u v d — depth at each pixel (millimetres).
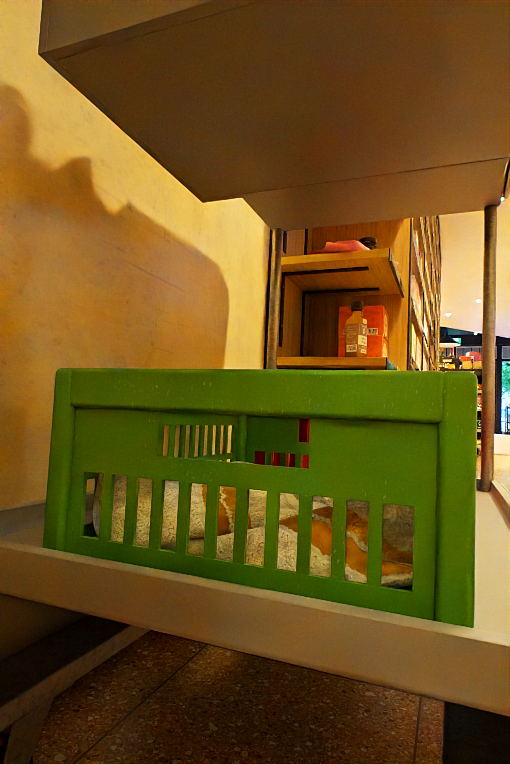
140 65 458
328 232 1716
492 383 933
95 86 490
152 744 525
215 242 1069
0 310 564
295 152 594
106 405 360
